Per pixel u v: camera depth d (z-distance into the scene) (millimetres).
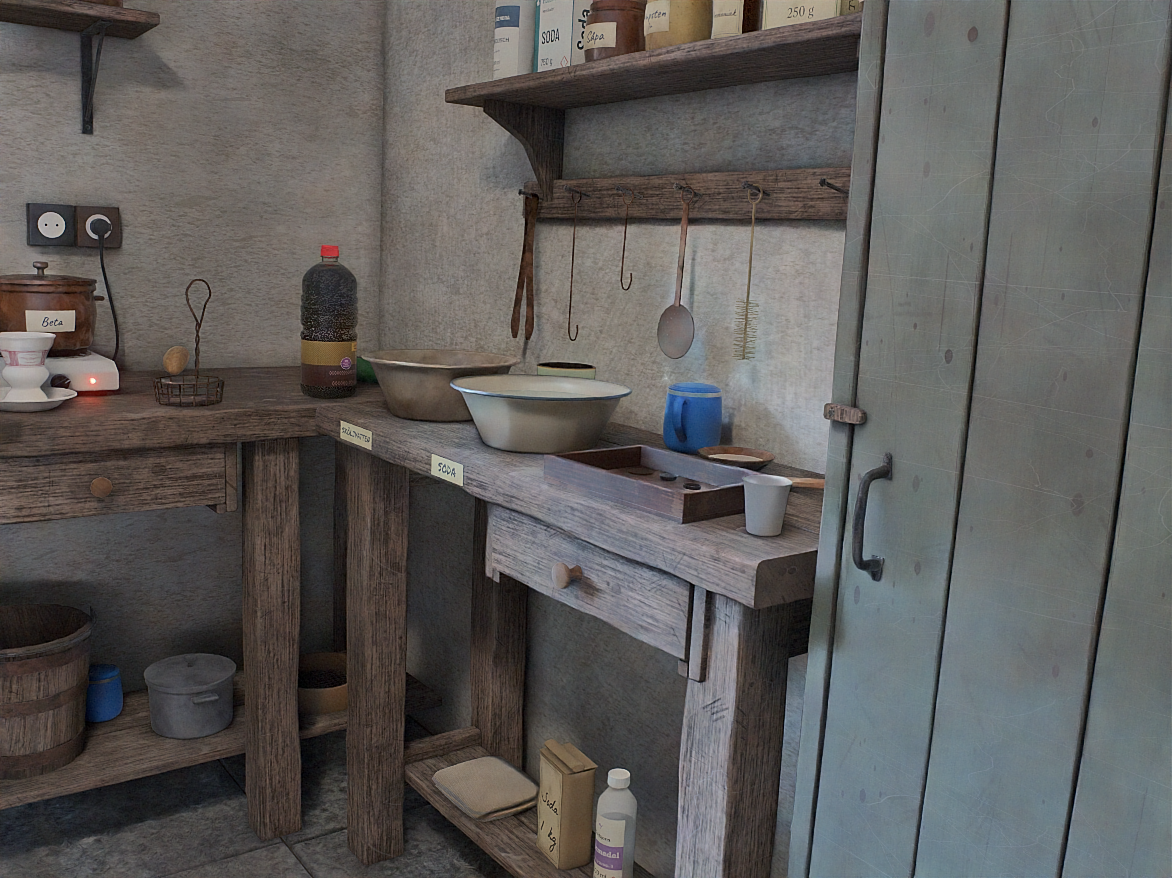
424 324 2387
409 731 2494
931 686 934
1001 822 884
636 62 1456
